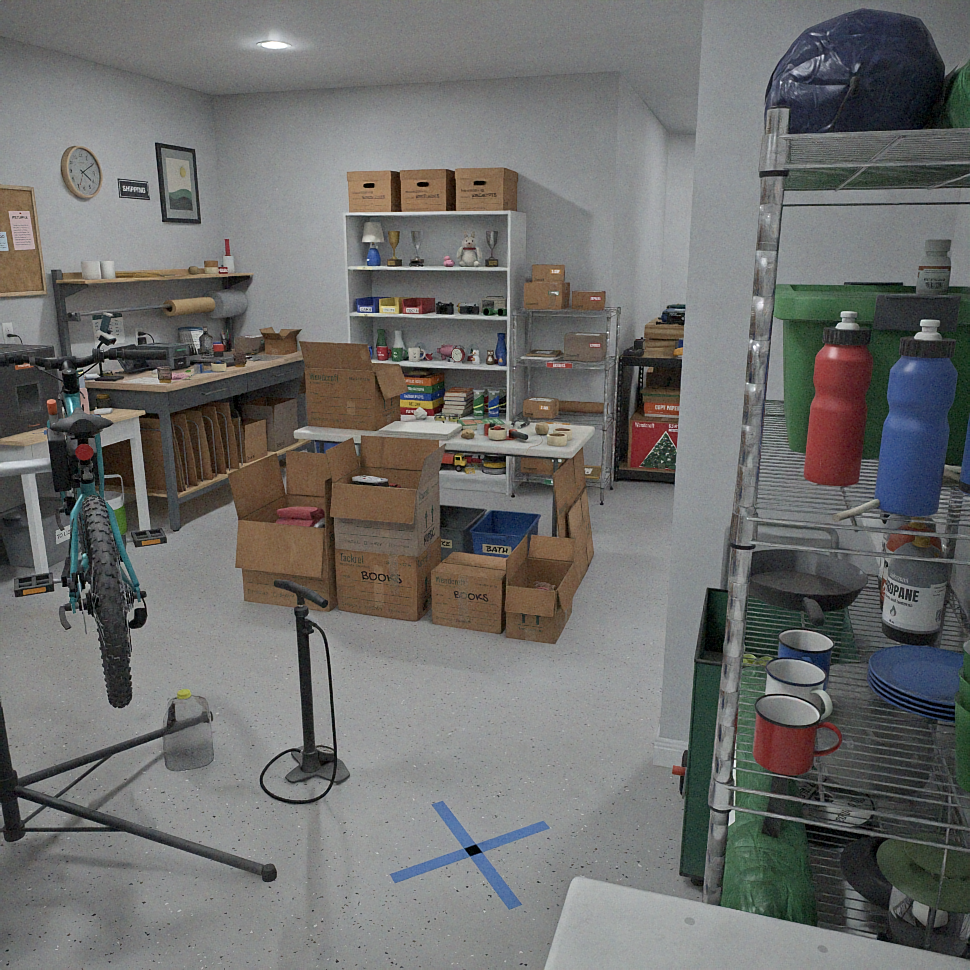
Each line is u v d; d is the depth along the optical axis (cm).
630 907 111.2
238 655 365.4
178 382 508.9
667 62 525.9
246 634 385.3
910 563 153.0
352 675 348.4
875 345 128.5
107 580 181.3
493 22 433.8
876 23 119.1
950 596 178.8
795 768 116.6
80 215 525.4
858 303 125.4
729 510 260.4
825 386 116.2
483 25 439.6
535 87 569.3
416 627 392.7
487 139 587.1
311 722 278.8
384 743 300.4
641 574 457.1
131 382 508.2
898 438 103.8
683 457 260.6
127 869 239.1
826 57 120.8
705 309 247.9
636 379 754.0
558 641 378.8
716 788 115.8
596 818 260.9
